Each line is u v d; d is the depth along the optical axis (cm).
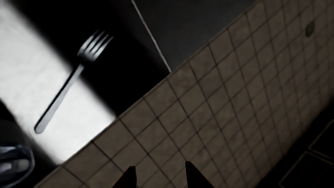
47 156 47.9
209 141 230.8
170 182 217.6
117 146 173.5
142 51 52.2
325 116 364.5
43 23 40.5
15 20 38.4
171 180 217.5
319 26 275.3
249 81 236.3
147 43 52.3
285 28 241.4
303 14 250.8
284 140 315.9
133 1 47.8
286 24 240.2
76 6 42.5
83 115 49.3
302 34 261.5
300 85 294.1
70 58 44.5
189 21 56.7
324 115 361.4
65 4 41.4
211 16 59.9
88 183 169.6
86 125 50.4
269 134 289.7
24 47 40.1
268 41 232.9
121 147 175.7
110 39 46.1
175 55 57.5
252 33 216.7
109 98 51.4
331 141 326.2
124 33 48.8
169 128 196.4
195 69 192.2
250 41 218.5
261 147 288.7
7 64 39.6
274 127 291.1
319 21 271.9
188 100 198.6
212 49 195.7
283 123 300.3
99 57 47.4
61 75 44.6
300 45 266.2
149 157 194.0
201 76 198.3
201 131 219.7
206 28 60.2
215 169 250.2
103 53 47.6
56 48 42.8
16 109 42.3
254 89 244.9
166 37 54.5
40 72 42.5
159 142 195.0
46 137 46.6
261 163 300.7
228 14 62.8
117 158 176.8
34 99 43.4
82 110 48.9
